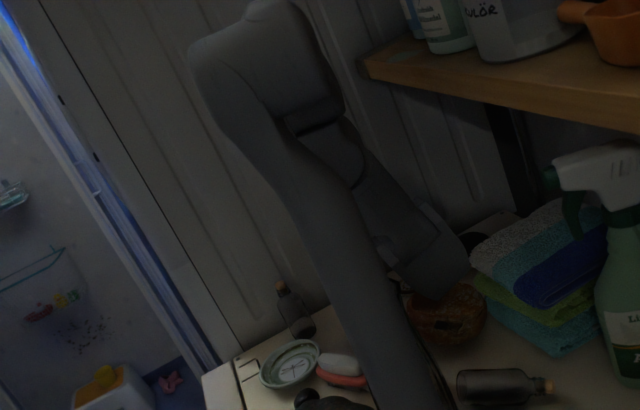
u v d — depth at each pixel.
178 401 2.531
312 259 0.406
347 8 0.863
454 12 0.640
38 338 2.523
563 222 0.726
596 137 0.859
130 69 0.807
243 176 0.893
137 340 2.649
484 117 0.977
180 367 2.742
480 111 0.971
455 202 1.007
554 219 0.742
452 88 0.627
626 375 0.596
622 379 0.605
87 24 0.775
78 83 0.792
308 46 0.342
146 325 2.641
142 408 2.474
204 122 0.856
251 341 0.975
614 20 0.405
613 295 0.557
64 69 0.782
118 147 0.829
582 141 0.895
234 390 0.878
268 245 0.938
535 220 0.763
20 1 0.746
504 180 1.022
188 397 2.524
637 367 0.584
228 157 0.880
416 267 0.695
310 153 0.390
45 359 2.557
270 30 0.345
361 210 0.652
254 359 0.956
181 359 2.732
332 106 0.573
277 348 0.887
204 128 0.856
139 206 0.861
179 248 0.895
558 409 0.619
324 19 0.861
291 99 0.358
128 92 0.814
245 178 0.894
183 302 2.467
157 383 2.714
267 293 0.958
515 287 0.674
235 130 0.363
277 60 0.344
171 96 0.830
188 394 2.544
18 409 1.746
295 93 0.355
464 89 0.602
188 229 0.891
